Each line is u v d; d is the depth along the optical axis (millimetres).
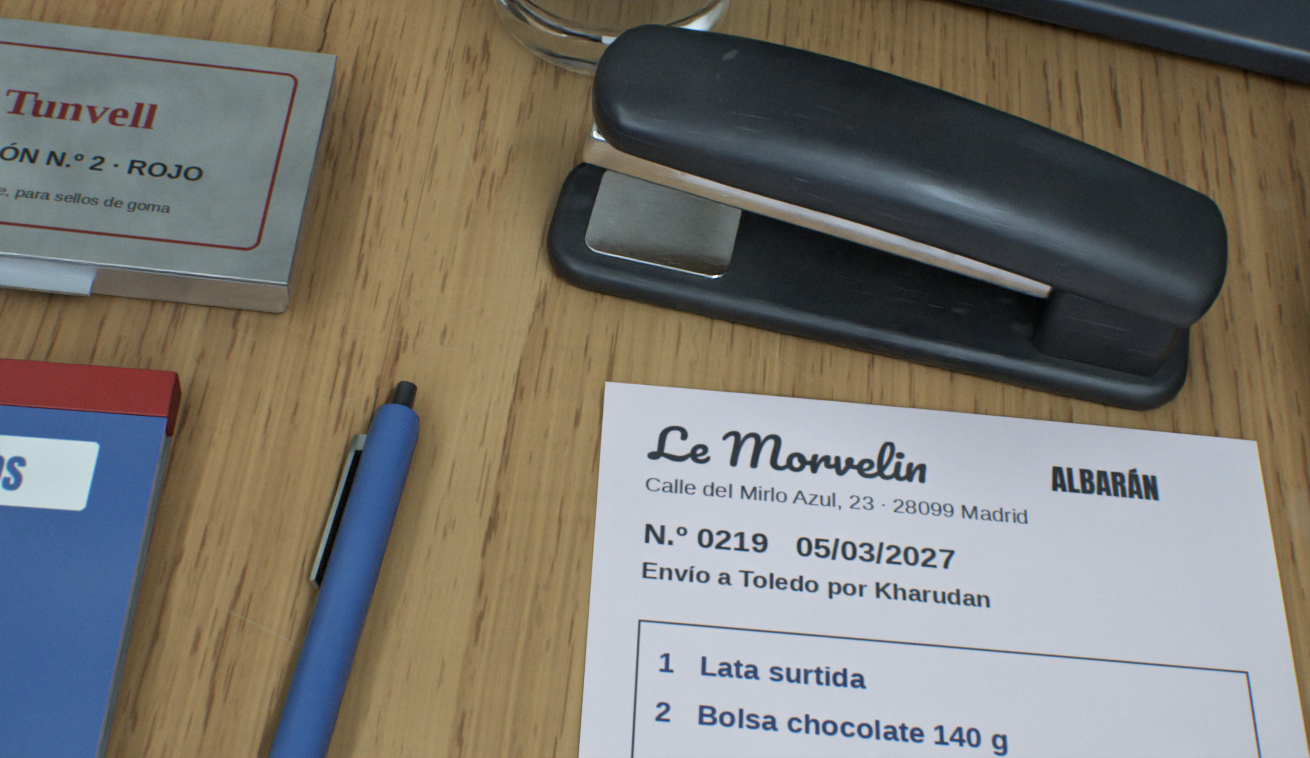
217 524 392
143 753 362
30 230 414
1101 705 387
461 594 388
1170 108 488
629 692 379
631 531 400
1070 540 409
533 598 389
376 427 399
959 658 390
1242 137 484
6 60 442
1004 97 484
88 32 449
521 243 442
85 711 357
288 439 406
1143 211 403
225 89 443
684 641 386
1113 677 391
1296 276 459
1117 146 478
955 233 395
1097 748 381
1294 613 404
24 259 411
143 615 379
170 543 389
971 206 392
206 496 396
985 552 405
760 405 421
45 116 433
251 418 408
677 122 392
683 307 432
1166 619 400
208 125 436
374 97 464
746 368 428
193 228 418
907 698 384
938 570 401
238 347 418
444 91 468
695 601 392
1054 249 395
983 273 416
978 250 398
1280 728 388
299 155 433
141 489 386
